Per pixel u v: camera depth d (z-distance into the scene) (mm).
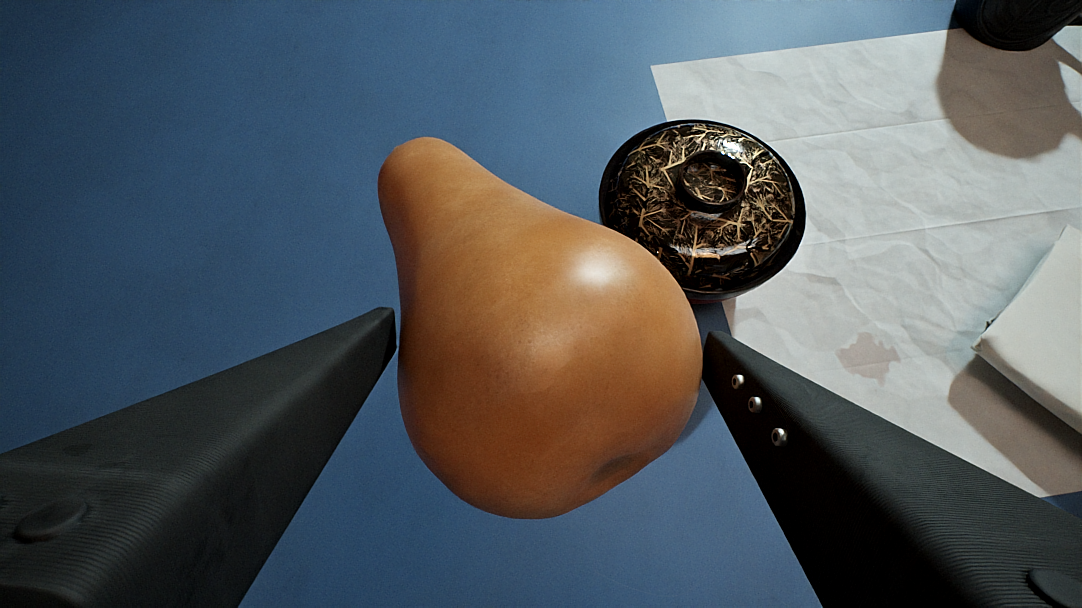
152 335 350
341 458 318
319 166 400
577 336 80
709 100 419
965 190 384
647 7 459
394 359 342
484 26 453
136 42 452
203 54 446
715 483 310
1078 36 439
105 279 366
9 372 342
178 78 436
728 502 306
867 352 339
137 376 340
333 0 468
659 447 97
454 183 119
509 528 302
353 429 325
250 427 56
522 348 78
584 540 299
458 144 406
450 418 84
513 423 80
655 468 314
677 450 317
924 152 397
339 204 387
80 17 464
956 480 55
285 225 381
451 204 113
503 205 107
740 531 300
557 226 96
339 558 298
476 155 402
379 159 402
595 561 295
